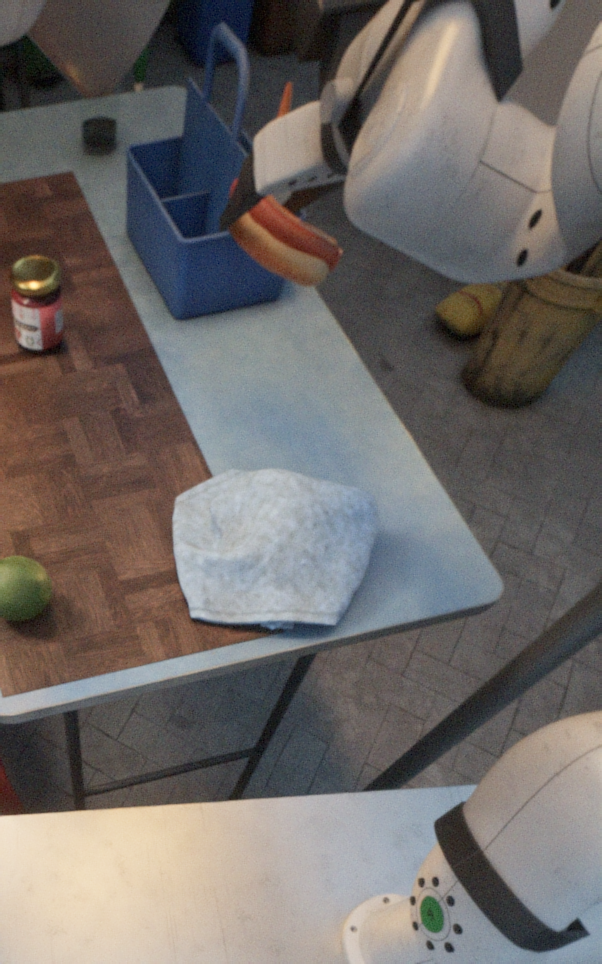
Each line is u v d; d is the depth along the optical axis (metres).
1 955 0.628
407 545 0.622
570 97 0.257
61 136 0.915
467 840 0.323
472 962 0.345
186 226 0.750
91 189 0.863
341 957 0.621
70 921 0.639
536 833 0.280
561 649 0.604
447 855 0.332
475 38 0.316
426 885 0.373
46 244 0.815
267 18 2.401
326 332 0.743
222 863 0.659
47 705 0.562
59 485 0.659
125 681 0.570
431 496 0.645
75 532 0.635
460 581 0.605
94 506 0.647
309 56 0.421
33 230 0.827
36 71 2.403
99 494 0.653
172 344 0.740
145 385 0.713
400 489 0.650
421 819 0.673
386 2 0.403
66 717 0.803
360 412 0.692
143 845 0.668
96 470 0.666
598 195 0.268
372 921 0.600
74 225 0.830
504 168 0.346
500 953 0.325
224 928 0.634
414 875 0.650
